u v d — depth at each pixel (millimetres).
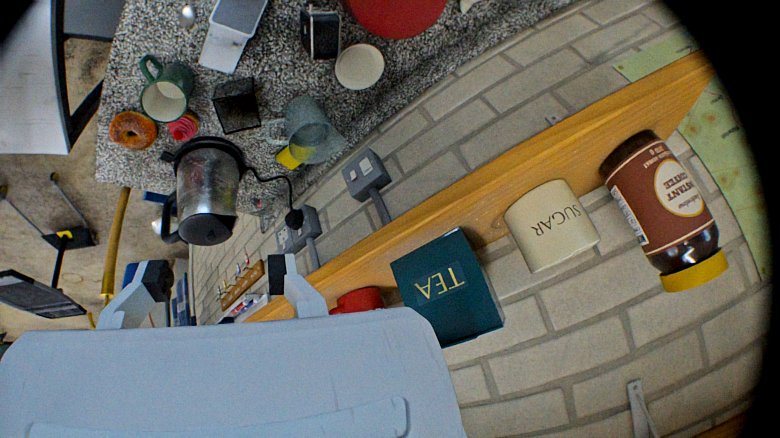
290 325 84
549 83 236
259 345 75
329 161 532
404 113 433
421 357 89
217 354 69
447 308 227
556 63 218
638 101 68
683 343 121
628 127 95
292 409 65
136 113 270
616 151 123
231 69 284
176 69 227
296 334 82
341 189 542
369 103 452
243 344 74
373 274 301
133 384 52
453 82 357
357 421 69
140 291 84
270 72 324
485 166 159
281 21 237
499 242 316
